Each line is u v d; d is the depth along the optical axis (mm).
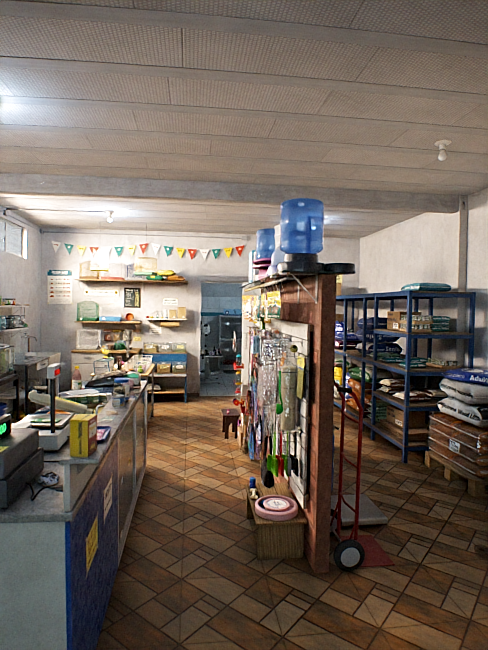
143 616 2202
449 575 2578
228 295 11127
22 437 1659
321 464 2583
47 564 1451
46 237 7403
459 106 2745
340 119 2984
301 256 2578
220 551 2825
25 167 4134
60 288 7454
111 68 2373
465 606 2298
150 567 2631
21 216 6465
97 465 1889
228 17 1936
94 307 7533
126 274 7580
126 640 2034
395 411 5004
